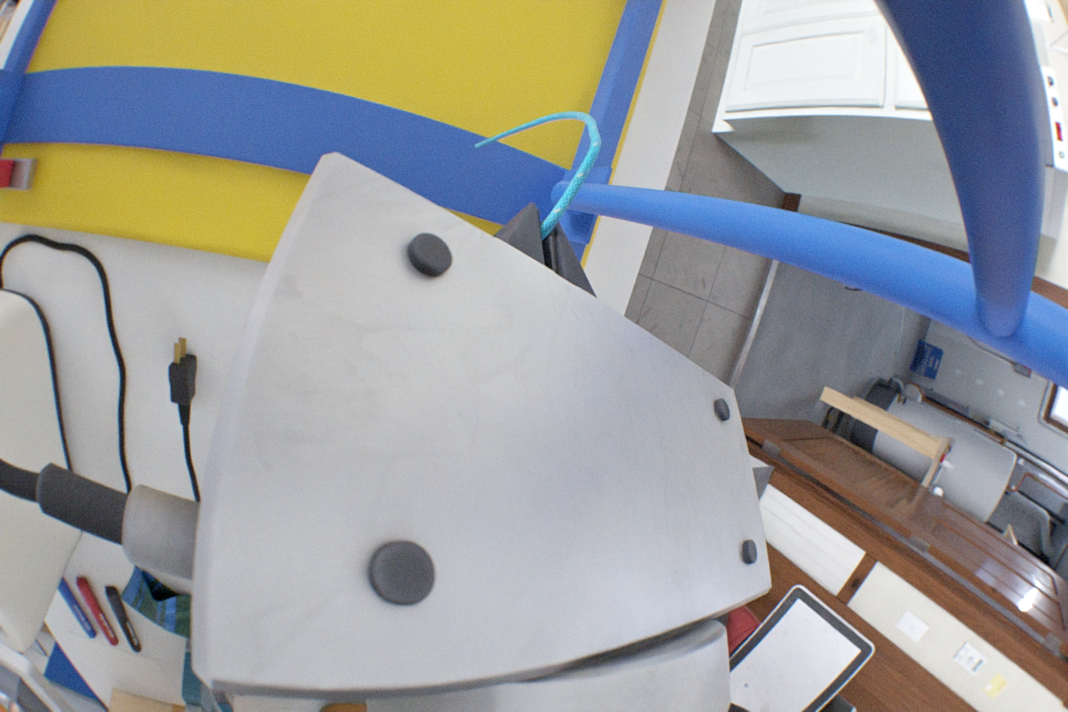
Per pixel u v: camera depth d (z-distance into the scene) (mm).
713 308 1531
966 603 630
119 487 246
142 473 257
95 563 239
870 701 781
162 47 148
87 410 215
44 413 166
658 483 68
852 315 2142
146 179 183
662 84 348
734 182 1373
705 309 1513
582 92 300
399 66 238
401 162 260
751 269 1560
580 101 303
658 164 379
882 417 1856
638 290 1346
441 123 261
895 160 797
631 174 370
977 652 512
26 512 123
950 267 70
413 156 262
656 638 53
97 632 244
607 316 79
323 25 202
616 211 206
